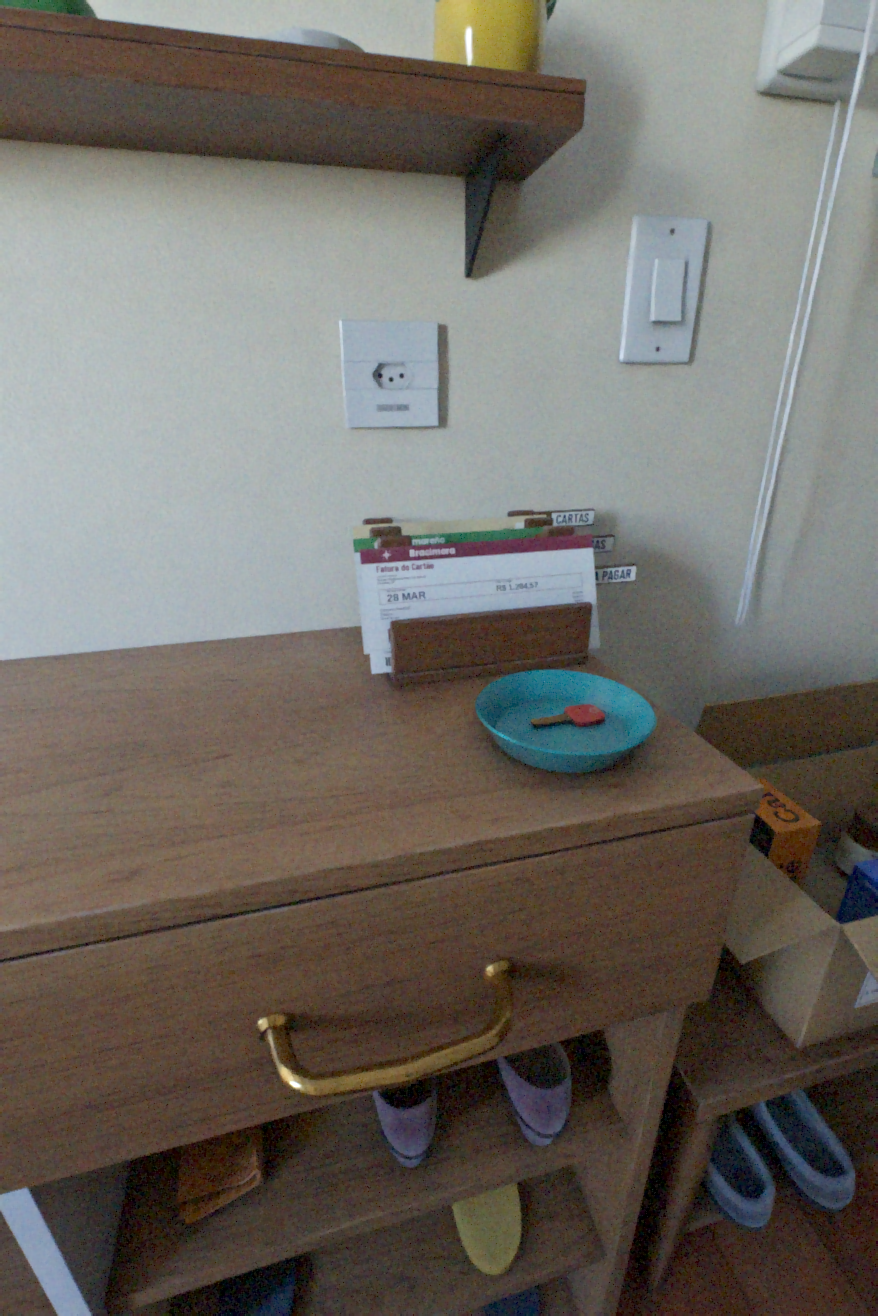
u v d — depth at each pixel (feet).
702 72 1.608
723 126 1.671
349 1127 1.716
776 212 1.797
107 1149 1.042
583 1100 1.776
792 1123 2.693
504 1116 1.739
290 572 1.842
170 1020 0.966
